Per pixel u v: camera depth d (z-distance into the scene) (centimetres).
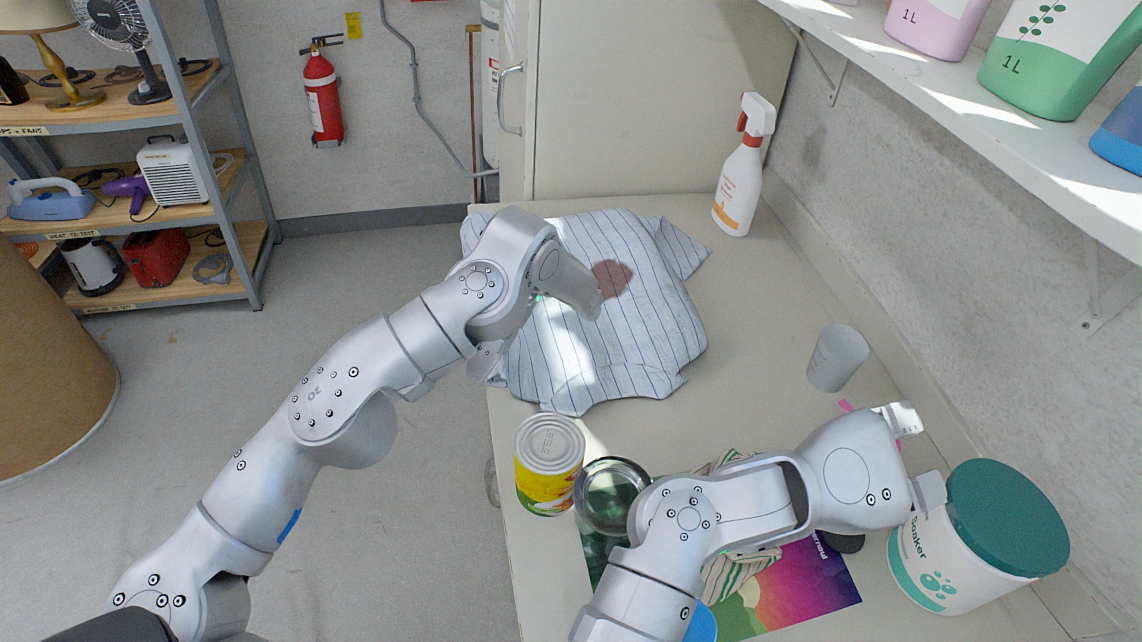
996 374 61.1
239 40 174.0
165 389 170.9
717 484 31.6
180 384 173.2
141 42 138.8
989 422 62.3
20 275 131.4
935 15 48.6
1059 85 39.0
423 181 232.7
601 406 72.8
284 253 227.6
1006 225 58.1
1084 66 37.5
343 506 149.1
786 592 55.2
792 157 103.3
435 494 155.1
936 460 68.2
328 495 151.1
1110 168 34.5
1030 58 40.3
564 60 89.2
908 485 33.9
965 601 49.3
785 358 80.8
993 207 59.6
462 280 38.9
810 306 89.6
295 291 211.2
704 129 103.6
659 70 93.5
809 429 71.6
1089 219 30.3
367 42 186.9
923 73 46.1
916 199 72.6
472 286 38.6
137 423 159.8
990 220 60.3
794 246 101.6
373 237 238.8
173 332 190.0
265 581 130.1
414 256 231.0
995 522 46.4
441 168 230.3
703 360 79.7
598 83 93.3
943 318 69.6
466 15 188.3
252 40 175.3
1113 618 48.3
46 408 139.3
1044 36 39.1
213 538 31.8
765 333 84.4
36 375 135.0
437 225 247.5
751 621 52.9
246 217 224.1
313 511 146.8
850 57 51.3
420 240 239.0
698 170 110.0
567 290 48.1
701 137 104.7
